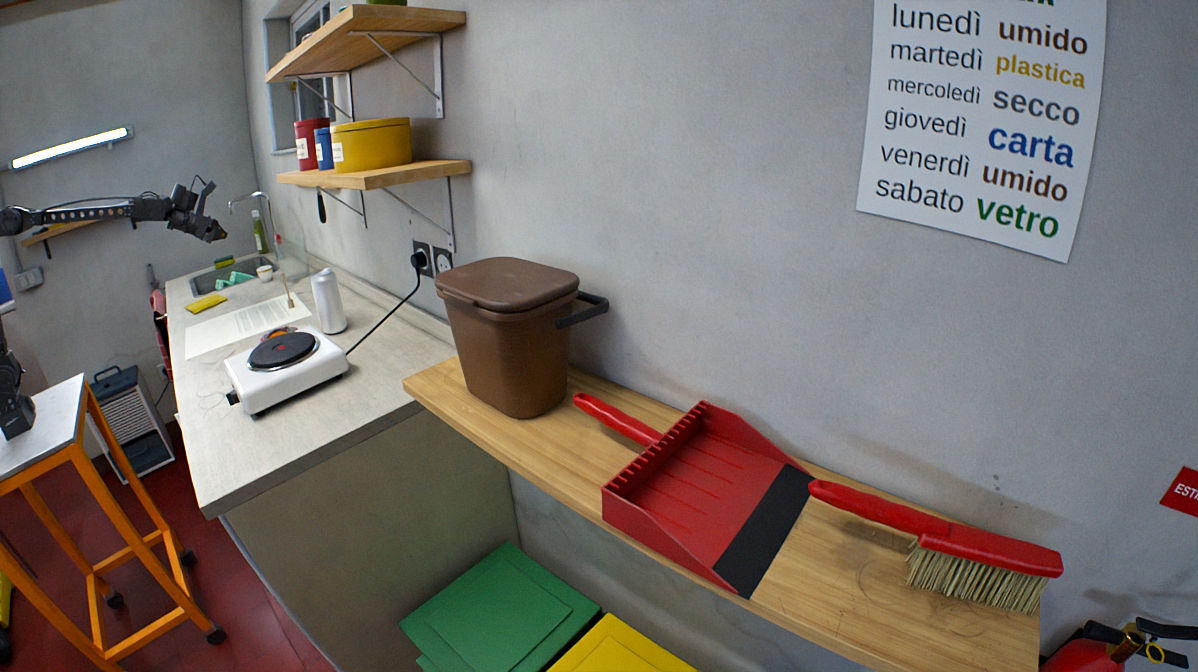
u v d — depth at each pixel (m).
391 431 0.766
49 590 0.858
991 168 0.310
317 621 0.700
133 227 1.467
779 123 0.423
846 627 0.331
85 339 1.366
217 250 1.863
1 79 0.705
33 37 0.760
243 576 1.238
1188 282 0.213
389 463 0.777
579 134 0.584
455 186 0.798
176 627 0.976
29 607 0.750
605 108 0.544
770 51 0.397
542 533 1.068
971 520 0.417
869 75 0.350
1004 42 0.261
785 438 0.550
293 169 1.437
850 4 0.331
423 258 0.948
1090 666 0.271
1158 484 0.261
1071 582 0.342
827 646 0.331
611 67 0.515
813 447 0.528
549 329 0.578
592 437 0.586
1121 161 0.230
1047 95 0.254
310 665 1.010
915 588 0.356
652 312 0.615
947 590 0.347
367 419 0.730
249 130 1.809
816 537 0.429
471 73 0.670
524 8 0.558
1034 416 0.346
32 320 1.117
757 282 0.504
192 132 1.574
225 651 0.966
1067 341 0.308
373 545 0.784
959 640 0.296
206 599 1.110
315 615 0.695
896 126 0.352
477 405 0.645
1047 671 0.321
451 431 0.881
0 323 0.524
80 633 0.599
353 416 0.735
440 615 0.846
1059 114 0.253
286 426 0.693
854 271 0.430
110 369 1.458
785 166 0.436
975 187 0.325
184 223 0.889
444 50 0.692
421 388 0.680
